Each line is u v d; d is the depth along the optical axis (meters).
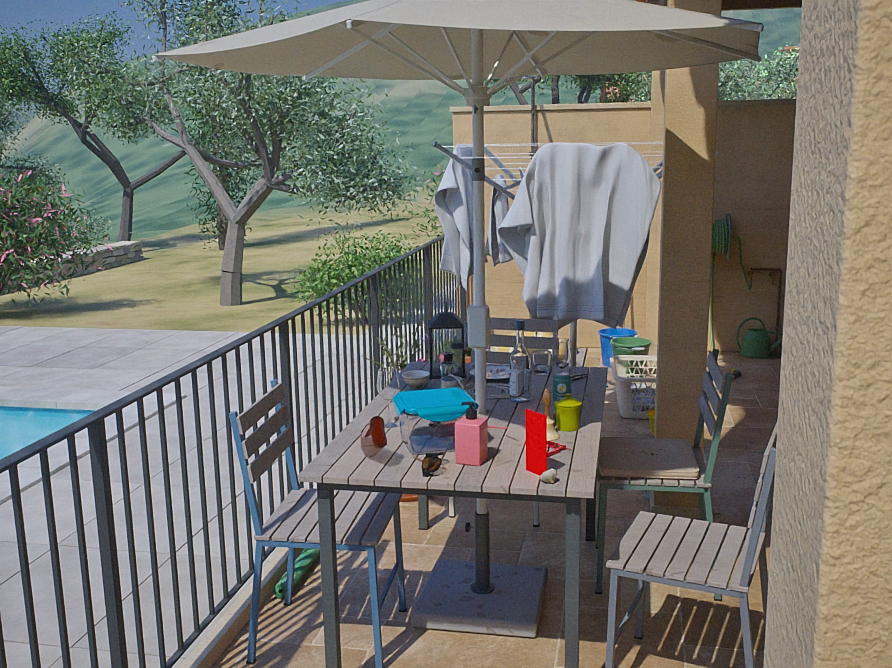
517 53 3.656
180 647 2.849
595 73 3.712
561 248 4.659
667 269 3.801
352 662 3.023
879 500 0.567
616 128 7.113
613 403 5.920
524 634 3.140
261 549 2.932
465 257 5.261
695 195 3.720
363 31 3.245
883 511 0.567
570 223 4.635
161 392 2.687
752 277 7.144
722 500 4.316
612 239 4.672
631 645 3.096
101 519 2.408
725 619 3.254
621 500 4.335
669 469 3.348
